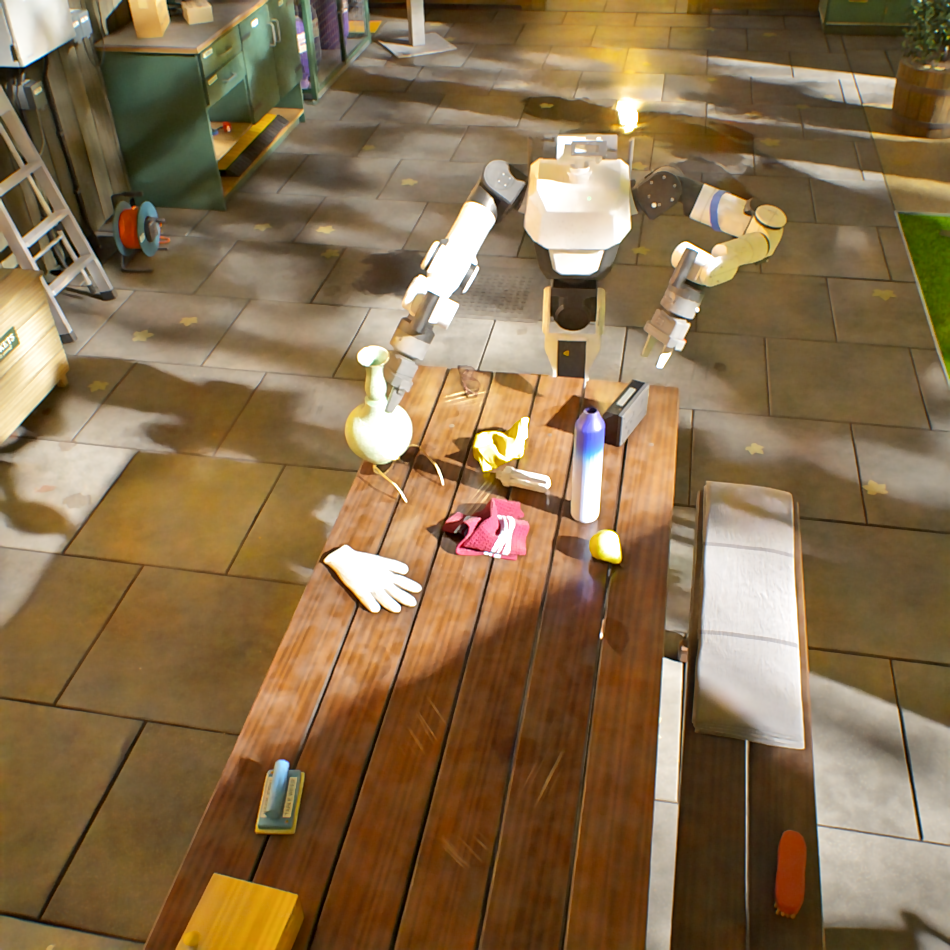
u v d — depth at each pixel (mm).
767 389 4064
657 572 2188
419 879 1649
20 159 4375
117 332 4578
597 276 2711
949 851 2471
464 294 4745
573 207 2535
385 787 1788
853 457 3693
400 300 4725
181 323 4624
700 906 1919
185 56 5068
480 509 2370
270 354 4387
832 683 2886
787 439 3791
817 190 5544
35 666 3034
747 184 5638
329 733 1883
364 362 2247
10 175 4578
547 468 2483
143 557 3395
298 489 3652
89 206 5227
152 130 5361
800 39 7735
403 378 2309
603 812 1735
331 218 5463
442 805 1756
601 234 2580
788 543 2677
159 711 2885
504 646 2036
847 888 2406
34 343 3963
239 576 3316
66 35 4566
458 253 2541
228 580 3295
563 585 2166
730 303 4606
